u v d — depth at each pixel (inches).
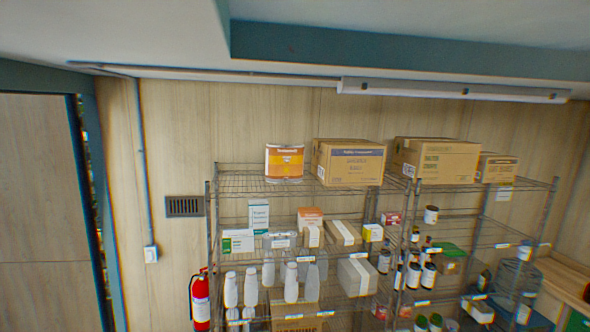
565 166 85.63
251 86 62.97
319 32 30.22
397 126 72.01
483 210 82.34
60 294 68.59
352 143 58.14
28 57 34.08
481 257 89.26
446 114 73.64
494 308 80.54
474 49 33.95
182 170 65.11
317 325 65.64
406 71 33.73
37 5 14.14
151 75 53.15
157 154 63.17
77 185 62.12
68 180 61.64
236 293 60.88
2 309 68.07
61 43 24.15
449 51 33.44
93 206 63.89
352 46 31.24
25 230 63.57
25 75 39.10
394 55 32.37
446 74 35.11
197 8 13.67
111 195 63.71
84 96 56.89
